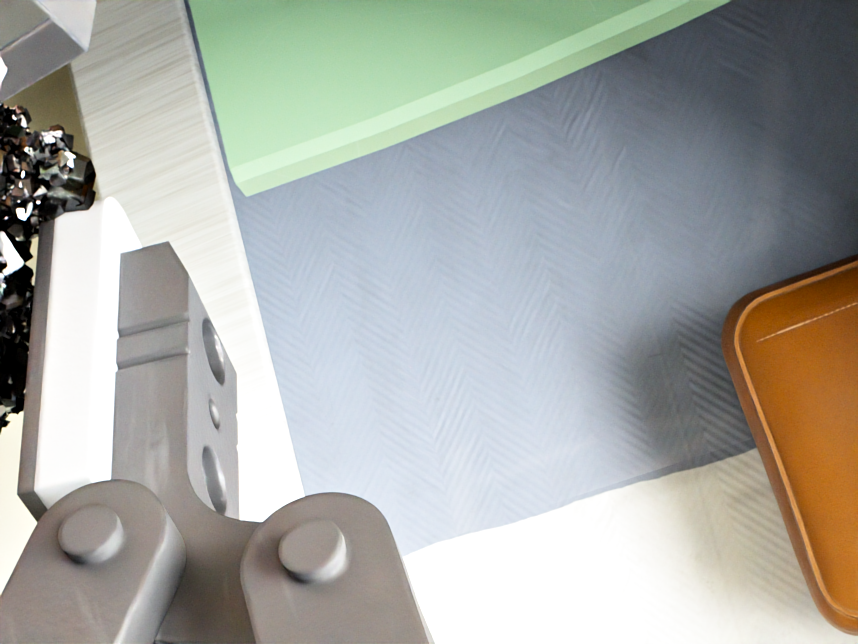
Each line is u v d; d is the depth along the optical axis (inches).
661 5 19.23
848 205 38.61
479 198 41.99
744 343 34.74
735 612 38.98
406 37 20.32
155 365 5.45
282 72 20.73
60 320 5.46
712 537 39.29
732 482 39.20
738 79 39.75
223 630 4.74
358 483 42.72
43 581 4.77
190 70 44.69
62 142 5.65
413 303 42.47
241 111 20.82
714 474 39.36
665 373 39.95
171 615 4.83
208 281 44.08
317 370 43.35
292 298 43.75
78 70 46.01
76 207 5.75
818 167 38.92
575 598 40.42
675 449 39.75
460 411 41.82
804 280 34.20
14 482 50.70
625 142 40.68
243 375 43.52
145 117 45.12
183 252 44.42
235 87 20.87
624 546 40.05
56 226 5.75
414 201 42.64
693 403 39.66
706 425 39.51
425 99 20.20
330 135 20.51
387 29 20.41
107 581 4.71
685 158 40.10
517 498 41.12
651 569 39.78
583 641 40.28
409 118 20.35
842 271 33.91
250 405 43.39
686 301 39.87
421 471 42.10
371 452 42.64
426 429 42.13
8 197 5.67
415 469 42.17
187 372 5.39
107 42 45.72
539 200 41.40
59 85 50.45
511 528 41.13
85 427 5.14
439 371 42.09
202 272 44.17
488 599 41.23
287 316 43.77
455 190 42.24
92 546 4.72
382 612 4.38
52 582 4.76
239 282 43.74
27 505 5.11
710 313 39.64
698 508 39.45
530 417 41.13
